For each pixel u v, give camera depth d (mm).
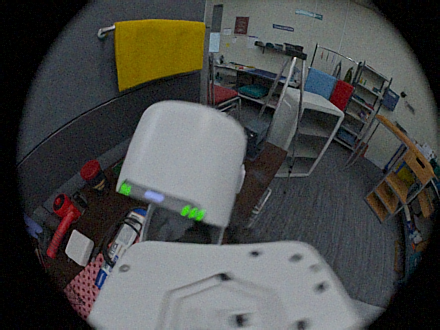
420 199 760
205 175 77
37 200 179
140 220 308
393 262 740
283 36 1957
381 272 710
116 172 415
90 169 295
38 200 183
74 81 207
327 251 992
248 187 451
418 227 748
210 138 80
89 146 338
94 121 322
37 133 154
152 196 70
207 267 50
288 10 1558
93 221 285
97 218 296
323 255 968
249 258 56
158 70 376
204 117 81
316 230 1148
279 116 1323
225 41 2601
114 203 343
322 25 1437
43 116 159
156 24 267
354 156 2150
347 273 809
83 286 148
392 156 1760
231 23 2252
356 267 833
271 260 54
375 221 1191
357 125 2056
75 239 208
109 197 352
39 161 178
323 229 1154
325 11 1222
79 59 185
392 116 1475
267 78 1986
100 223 289
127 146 483
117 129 412
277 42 2093
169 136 76
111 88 324
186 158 75
